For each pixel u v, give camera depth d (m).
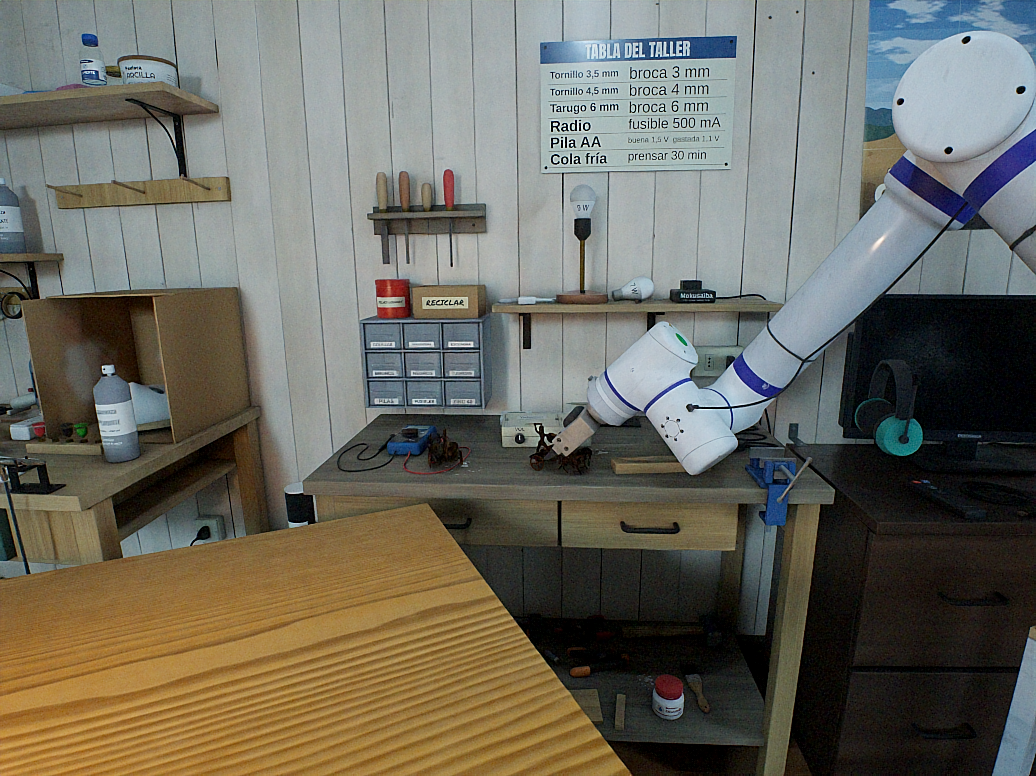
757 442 1.285
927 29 1.274
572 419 1.088
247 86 1.433
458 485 1.086
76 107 1.336
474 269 1.489
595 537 1.113
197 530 1.691
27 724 0.507
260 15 1.392
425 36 1.373
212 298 1.425
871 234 0.821
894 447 1.035
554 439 1.080
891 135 1.331
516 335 1.517
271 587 0.738
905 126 0.628
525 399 1.553
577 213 1.335
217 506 1.709
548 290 1.485
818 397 1.486
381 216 1.415
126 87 1.244
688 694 1.348
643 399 0.996
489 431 1.414
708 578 1.625
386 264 1.504
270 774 0.462
